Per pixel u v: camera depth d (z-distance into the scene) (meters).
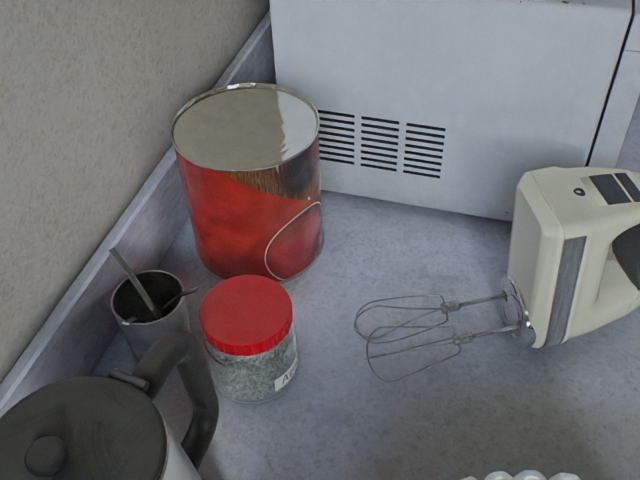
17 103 0.577
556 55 0.697
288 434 0.684
